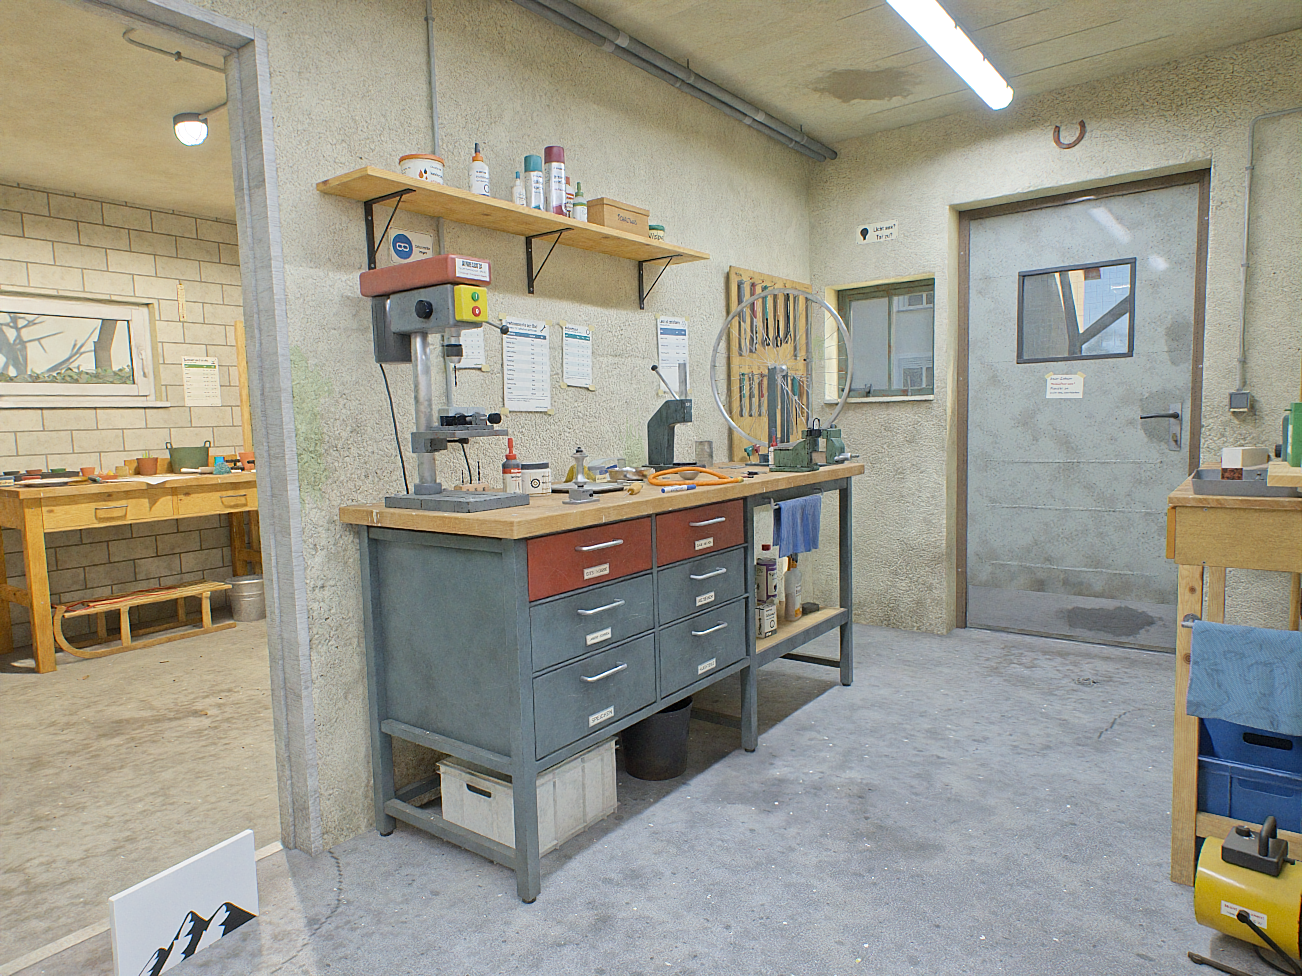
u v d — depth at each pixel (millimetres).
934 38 2800
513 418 2658
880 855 2070
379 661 2192
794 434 4146
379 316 2121
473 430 1983
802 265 4238
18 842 2280
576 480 2054
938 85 3459
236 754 2834
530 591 1863
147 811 2434
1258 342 3213
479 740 1993
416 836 2233
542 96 2715
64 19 2615
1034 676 3398
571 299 2860
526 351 2686
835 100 3585
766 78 3328
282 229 2026
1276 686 1728
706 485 2448
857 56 3151
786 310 4033
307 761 2122
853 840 2145
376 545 2173
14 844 2269
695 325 3476
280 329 2025
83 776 2698
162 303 4847
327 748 2170
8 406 4257
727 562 2541
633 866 2051
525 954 1729
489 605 1926
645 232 2844
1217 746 2166
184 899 1746
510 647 1854
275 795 2509
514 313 2648
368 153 2208
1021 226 3851
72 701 3452
